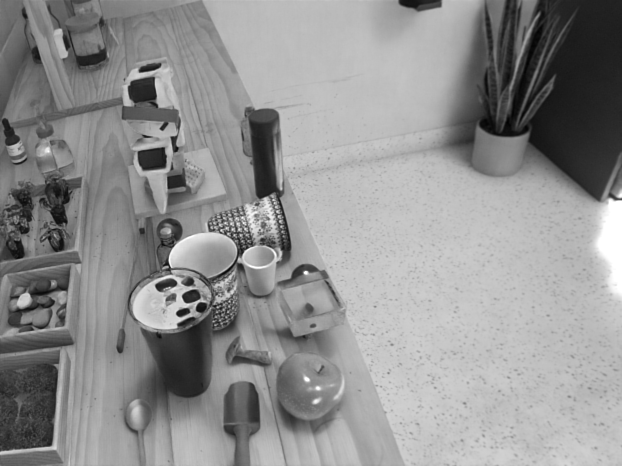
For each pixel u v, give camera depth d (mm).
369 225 2120
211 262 755
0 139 1382
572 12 1831
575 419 1349
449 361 1589
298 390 584
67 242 981
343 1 1990
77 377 756
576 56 1854
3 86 1585
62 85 1323
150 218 980
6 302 883
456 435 1417
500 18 1988
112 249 943
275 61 2161
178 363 626
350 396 624
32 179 1189
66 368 749
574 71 1878
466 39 2051
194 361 628
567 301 1616
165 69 784
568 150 1989
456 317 1696
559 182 2007
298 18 2043
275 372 679
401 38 2067
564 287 1656
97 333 808
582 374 1432
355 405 614
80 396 730
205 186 985
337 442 587
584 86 1844
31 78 1589
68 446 677
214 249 739
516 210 1962
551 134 2072
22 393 733
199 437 640
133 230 967
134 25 1789
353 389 630
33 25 1229
